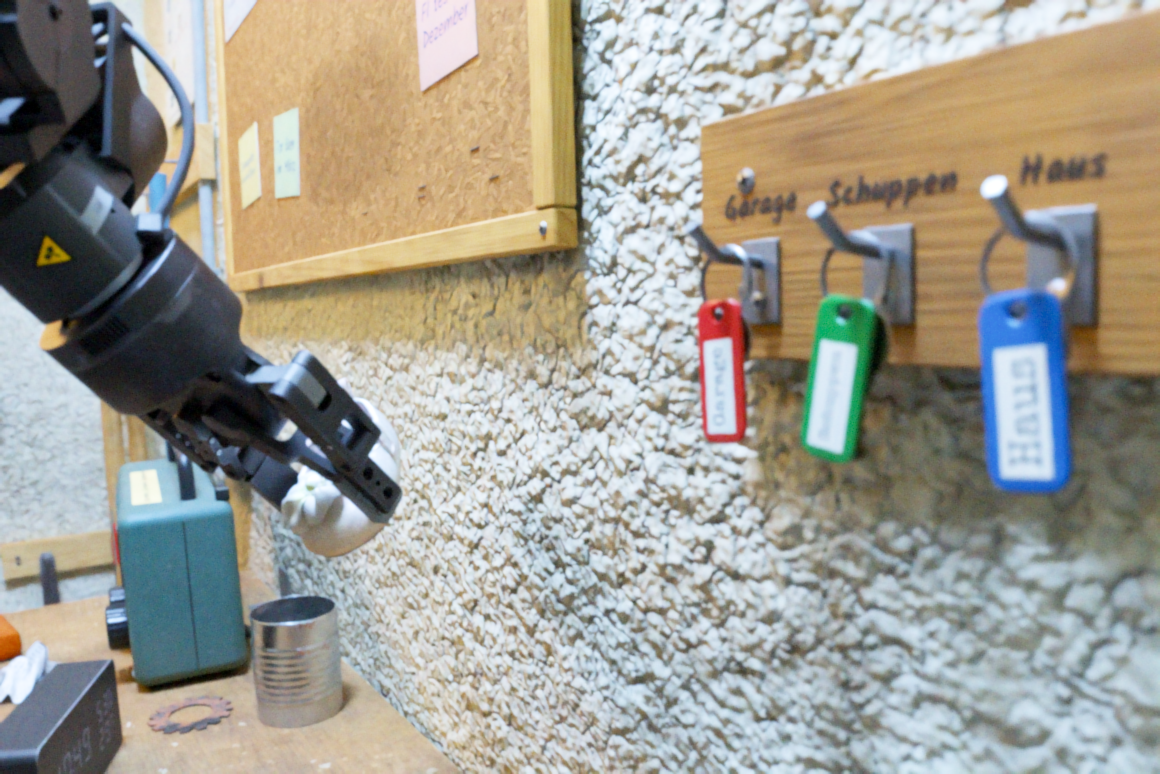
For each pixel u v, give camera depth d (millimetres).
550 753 500
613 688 436
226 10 942
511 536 515
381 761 608
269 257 860
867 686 308
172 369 354
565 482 460
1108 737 237
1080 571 240
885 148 262
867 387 253
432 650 627
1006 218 203
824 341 259
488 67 468
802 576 330
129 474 880
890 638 299
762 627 347
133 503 744
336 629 689
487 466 535
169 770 596
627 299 404
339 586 804
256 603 953
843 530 313
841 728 318
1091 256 213
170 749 627
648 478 399
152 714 679
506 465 514
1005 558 260
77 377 355
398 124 573
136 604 710
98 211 334
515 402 501
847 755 317
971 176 240
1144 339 205
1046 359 203
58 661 793
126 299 336
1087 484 239
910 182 256
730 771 370
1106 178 209
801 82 312
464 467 558
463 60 489
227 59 954
